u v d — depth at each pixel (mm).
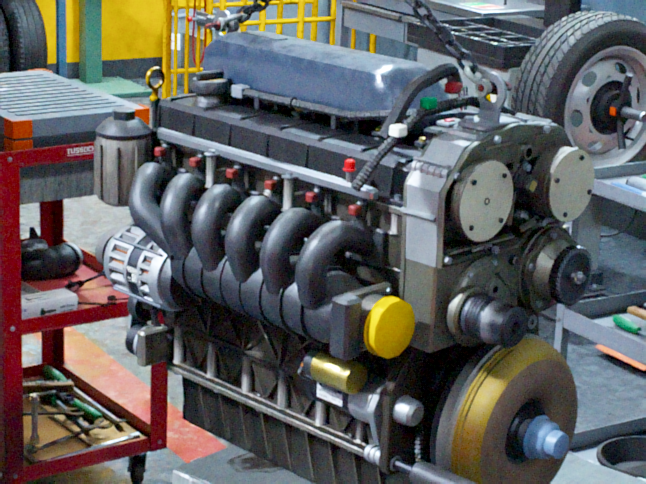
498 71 5343
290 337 2620
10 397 3624
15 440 3661
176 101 2685
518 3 6442
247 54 2653
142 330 2814
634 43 5200
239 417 2775
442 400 2372
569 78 5086
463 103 2355
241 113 2603
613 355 4967
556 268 2398
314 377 2416
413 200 2269
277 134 2502
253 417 2747
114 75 9158
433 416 2403
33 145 3526
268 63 2618
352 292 2265
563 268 2399
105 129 2644
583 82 5481
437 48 5577
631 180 3729
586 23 5130
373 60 2509
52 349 4357
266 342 2659
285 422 2674
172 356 2860
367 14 6886
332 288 2301
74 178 3638
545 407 2456
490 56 5323
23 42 8144
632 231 6398
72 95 3780
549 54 5109
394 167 2329
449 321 2293
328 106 2528
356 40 7991
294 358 2612
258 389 2707
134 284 2650
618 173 3883
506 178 2284
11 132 3491
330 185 2366
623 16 5180
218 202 2433
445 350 2436
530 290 2425
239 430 2782
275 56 2608
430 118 2440
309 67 2552
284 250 2316
